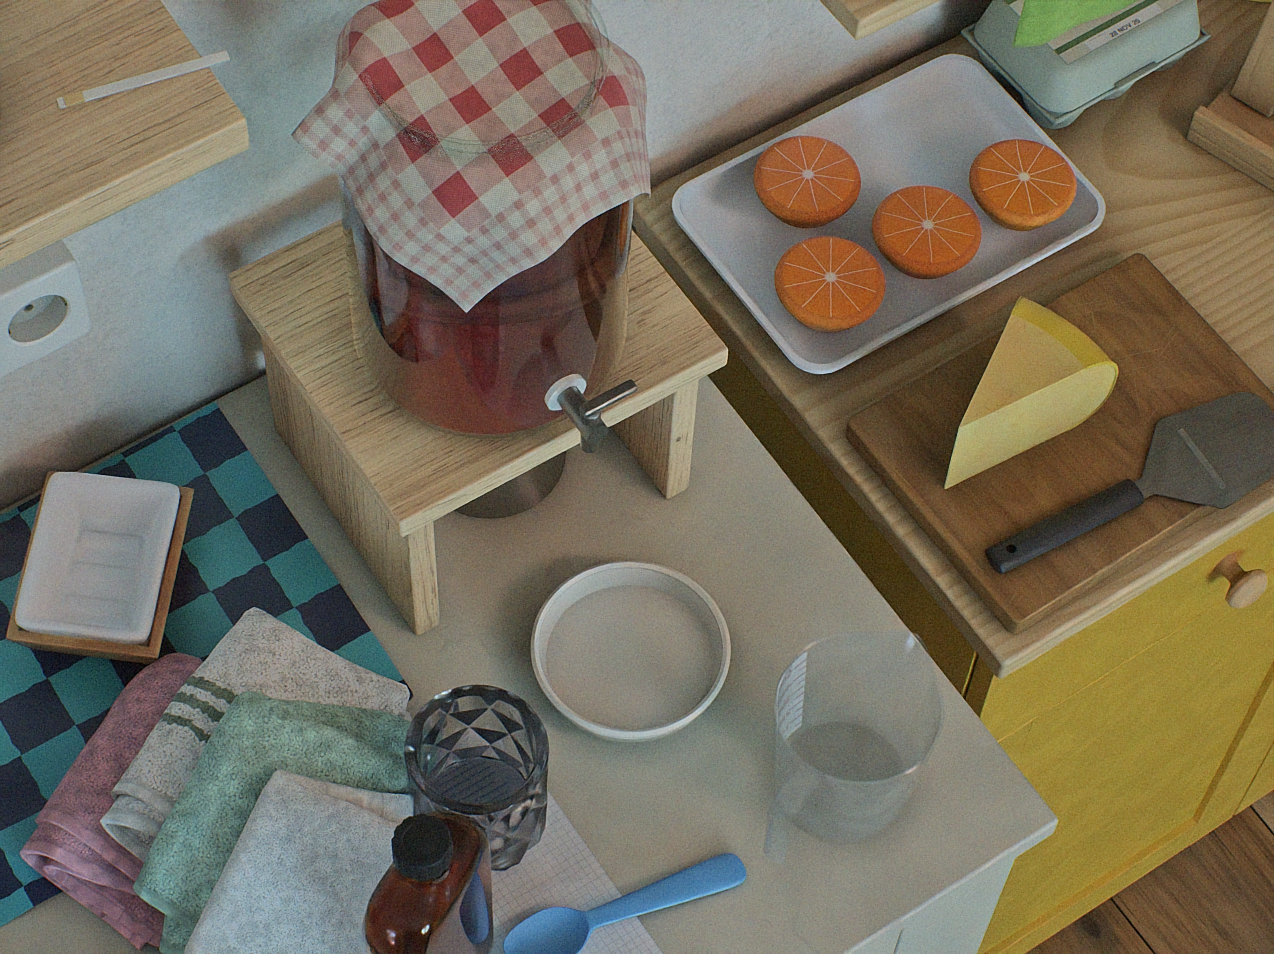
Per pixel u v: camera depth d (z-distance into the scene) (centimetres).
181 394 175.1
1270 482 176.3
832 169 183.7
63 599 165.6
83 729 163.3
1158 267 185.4
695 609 168.6
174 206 159.4
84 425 171.2
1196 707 214.1
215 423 175.7
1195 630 193.5
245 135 120.5
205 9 147.4
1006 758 164.8
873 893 159.7
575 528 172.5
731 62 183.4
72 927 156.5
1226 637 203.2
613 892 159.1
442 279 141.0
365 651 167.0
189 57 121.5
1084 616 170.5
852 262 179.5
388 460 154.8
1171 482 173.4
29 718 163.6
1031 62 187.3
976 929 177.1
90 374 167.4
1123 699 199.2
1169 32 189.5
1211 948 251.9
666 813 162.0
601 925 156.9
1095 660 184.2
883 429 175.3
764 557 171.9
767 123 192.4
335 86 137.3
